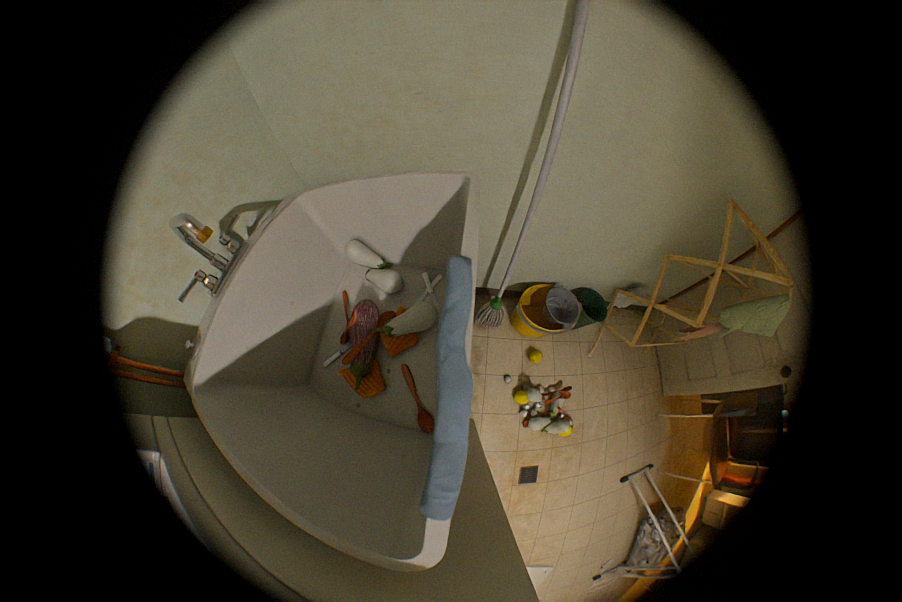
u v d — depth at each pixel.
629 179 0.281
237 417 0.105
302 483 0.081
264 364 0.241
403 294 0.520
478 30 0.092
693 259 0.274
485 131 0.290
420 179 0.301
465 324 0.142
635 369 0.790
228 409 0.103
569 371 0.841
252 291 0.223
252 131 0.151
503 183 0.414
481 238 0.638
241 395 0.157
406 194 0.334
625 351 0.863
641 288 0.731
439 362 0.127
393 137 0.311
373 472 0.151
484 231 0.602
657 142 0.159
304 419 0.215
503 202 0.474
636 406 0.663
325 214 0.383
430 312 0.404
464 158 0.361
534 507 0.454
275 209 0.289
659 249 0.442
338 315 0.482
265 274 0.254
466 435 0.103
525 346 0.930
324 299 0.463
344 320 0.475
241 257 0.204
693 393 0.402
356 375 0.336
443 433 0.098
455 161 0.372
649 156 0.199
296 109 0.182
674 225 0.319
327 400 0.349
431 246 0.483
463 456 0.093
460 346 0.131
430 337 0.455
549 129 0.253
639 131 0.165
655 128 0.136
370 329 0.395
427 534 0.055
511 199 0.459
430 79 0.188
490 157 0.350
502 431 0.706
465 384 0.117
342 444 0.193
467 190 0.303
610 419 0.660
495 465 0.613
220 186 0.137
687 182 0.182
